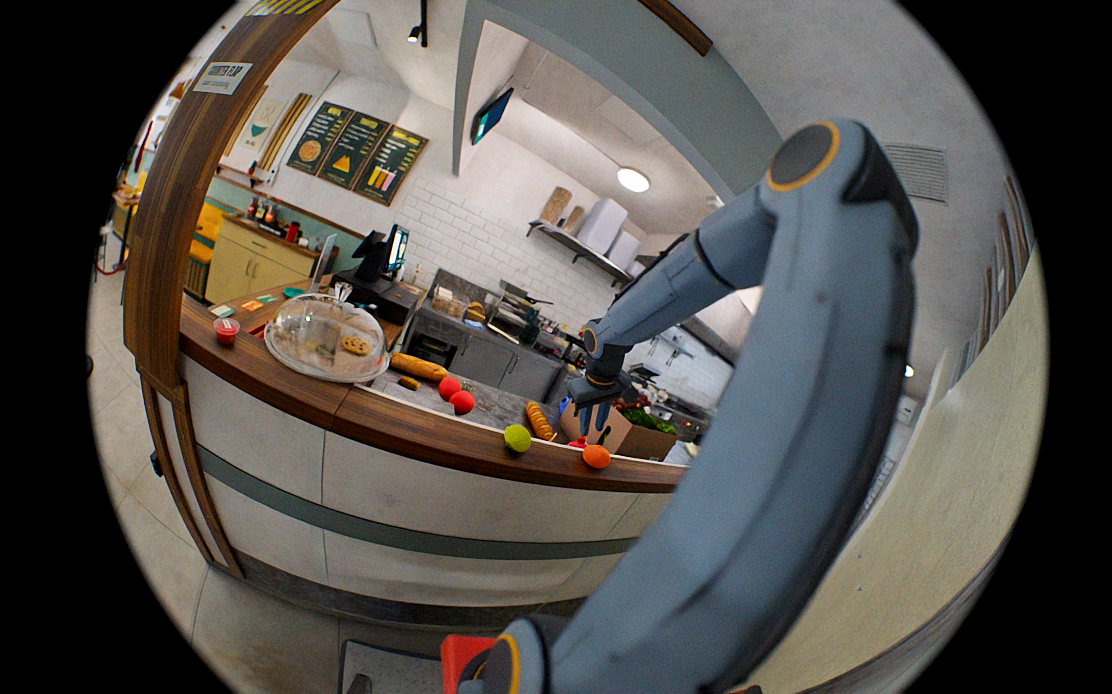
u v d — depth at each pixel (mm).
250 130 975
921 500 392
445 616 653
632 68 557
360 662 313
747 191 180
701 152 736
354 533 428
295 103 1146
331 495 392
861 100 353
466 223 2414
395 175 1974
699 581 78
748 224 176
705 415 4099
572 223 2484
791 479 77
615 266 2646
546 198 2613
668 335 3448
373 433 381
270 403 288
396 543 477
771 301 115
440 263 2445
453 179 2216
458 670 140
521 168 2413
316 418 332
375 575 490
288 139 1306
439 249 2398
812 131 97
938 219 402
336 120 1482
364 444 397
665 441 1012
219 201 1065
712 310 2488
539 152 2326
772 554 70
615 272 2945
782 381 93
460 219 2382
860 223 79
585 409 604
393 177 1973
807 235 102
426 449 426
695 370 4305
